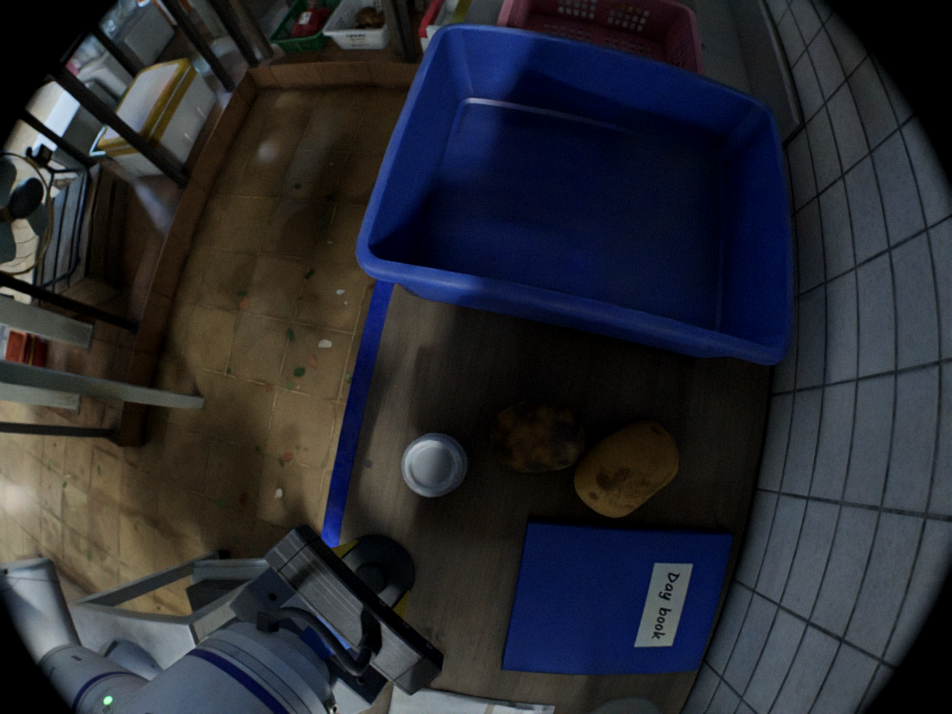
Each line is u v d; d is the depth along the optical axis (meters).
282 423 1.305
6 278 0.644
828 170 0.324
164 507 1.289
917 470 0.188
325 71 1.345
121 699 0.145
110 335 1.213
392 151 0.324
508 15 0.403
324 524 0.421
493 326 0.437
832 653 0.211
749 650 0.322
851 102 0.263
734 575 0.403
